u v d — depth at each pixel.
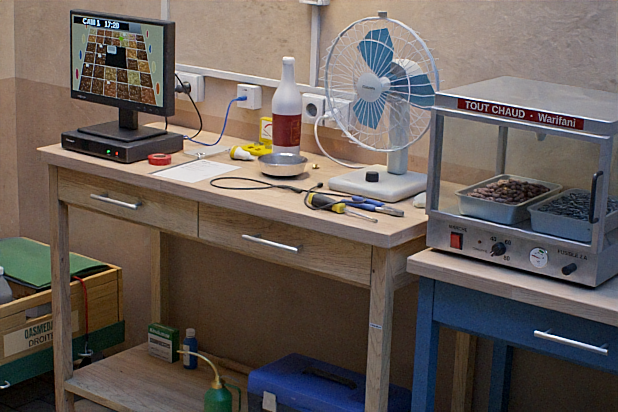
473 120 2.673
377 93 2.996
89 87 3.457
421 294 2.809
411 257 2.780
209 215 3.129
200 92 3.678
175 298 3.953
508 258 2.704
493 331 2.712
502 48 3.067
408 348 3.433
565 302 2.560
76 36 3.449
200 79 3.667
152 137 3.406
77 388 3.599
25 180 4.296
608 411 3.091
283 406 3.246
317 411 3.178
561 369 3.150
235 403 3.533
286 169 3.187
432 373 2.860
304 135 3.502
